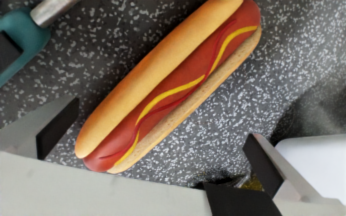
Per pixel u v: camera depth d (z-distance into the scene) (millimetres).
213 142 200
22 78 115
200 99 129
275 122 219
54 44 113
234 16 112
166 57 112
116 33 122
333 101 243
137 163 179
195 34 110
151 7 122
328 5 166
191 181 218
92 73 129
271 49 168
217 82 127
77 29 114
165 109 122
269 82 186
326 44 189
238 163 232
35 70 116
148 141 136
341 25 184
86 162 127
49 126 62
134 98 115
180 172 205
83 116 141
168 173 199
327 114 252
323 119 254
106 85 136
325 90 225
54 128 64
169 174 201
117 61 131
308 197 55
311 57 190
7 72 87
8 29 78
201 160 207
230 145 211
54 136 65
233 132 202
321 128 263
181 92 121
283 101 206
